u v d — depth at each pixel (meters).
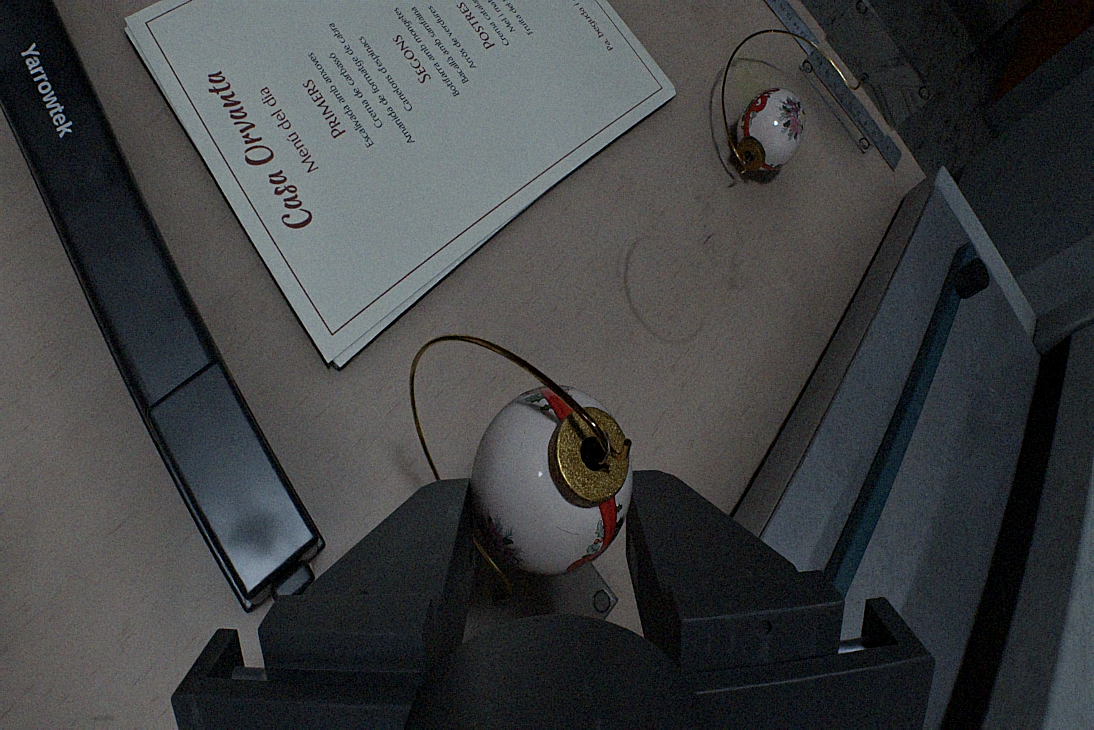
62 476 0.239
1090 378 0.399
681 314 0.398
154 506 0.253
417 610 0.122
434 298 0.335
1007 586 0.383
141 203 0.246
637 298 0.387
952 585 0.359
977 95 2.844
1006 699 0.291
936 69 2.710
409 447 0.308
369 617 0.119
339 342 0.301
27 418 0.239
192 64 0.307
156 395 0.231
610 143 0.415
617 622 0.325
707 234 0.426
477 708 0.086
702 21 0.495
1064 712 0.269
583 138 0.397
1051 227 1.433
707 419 0.383
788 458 0.355
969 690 0.342
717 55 0.489
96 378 0.256
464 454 0.318
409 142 0.347
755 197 0.457
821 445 0.344
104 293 0.230
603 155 0.409
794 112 0.429
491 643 0.099
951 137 2.566
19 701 0.210
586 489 0.162
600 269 0.383
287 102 0.324
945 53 2.818
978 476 0.399
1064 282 1.344
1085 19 2.317
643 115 0.425
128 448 0.254
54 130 0.234
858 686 0.109
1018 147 2.000
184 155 0.300
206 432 0.228
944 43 2.851
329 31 0.347
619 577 0.332
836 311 0.459
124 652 0.231
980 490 0.396
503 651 0.096
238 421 0.235
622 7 0.461
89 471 0.245
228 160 0.302
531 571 0.183
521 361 0.167
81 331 0.258
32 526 0.229
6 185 0.258
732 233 0.436
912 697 0.110
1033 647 0.299
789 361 0.424
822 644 0.119
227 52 0.318
